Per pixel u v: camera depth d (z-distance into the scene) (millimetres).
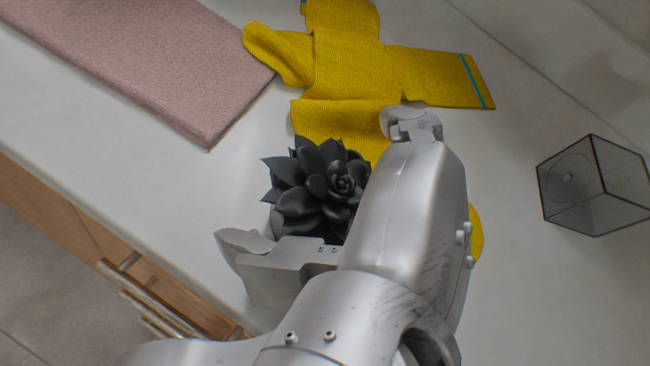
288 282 156
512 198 421
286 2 434
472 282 348
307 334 96
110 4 333
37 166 261
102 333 926
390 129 212
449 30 534
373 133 382
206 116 314
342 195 235
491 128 465
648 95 519
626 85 523
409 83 435
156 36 334
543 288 376
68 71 300
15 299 895
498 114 484
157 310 352
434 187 138
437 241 128
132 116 302
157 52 328
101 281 975
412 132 189
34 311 898
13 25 296
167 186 286
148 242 264
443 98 452
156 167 290
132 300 470
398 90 412
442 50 505
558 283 387
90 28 314
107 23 323
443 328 108
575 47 522
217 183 302
